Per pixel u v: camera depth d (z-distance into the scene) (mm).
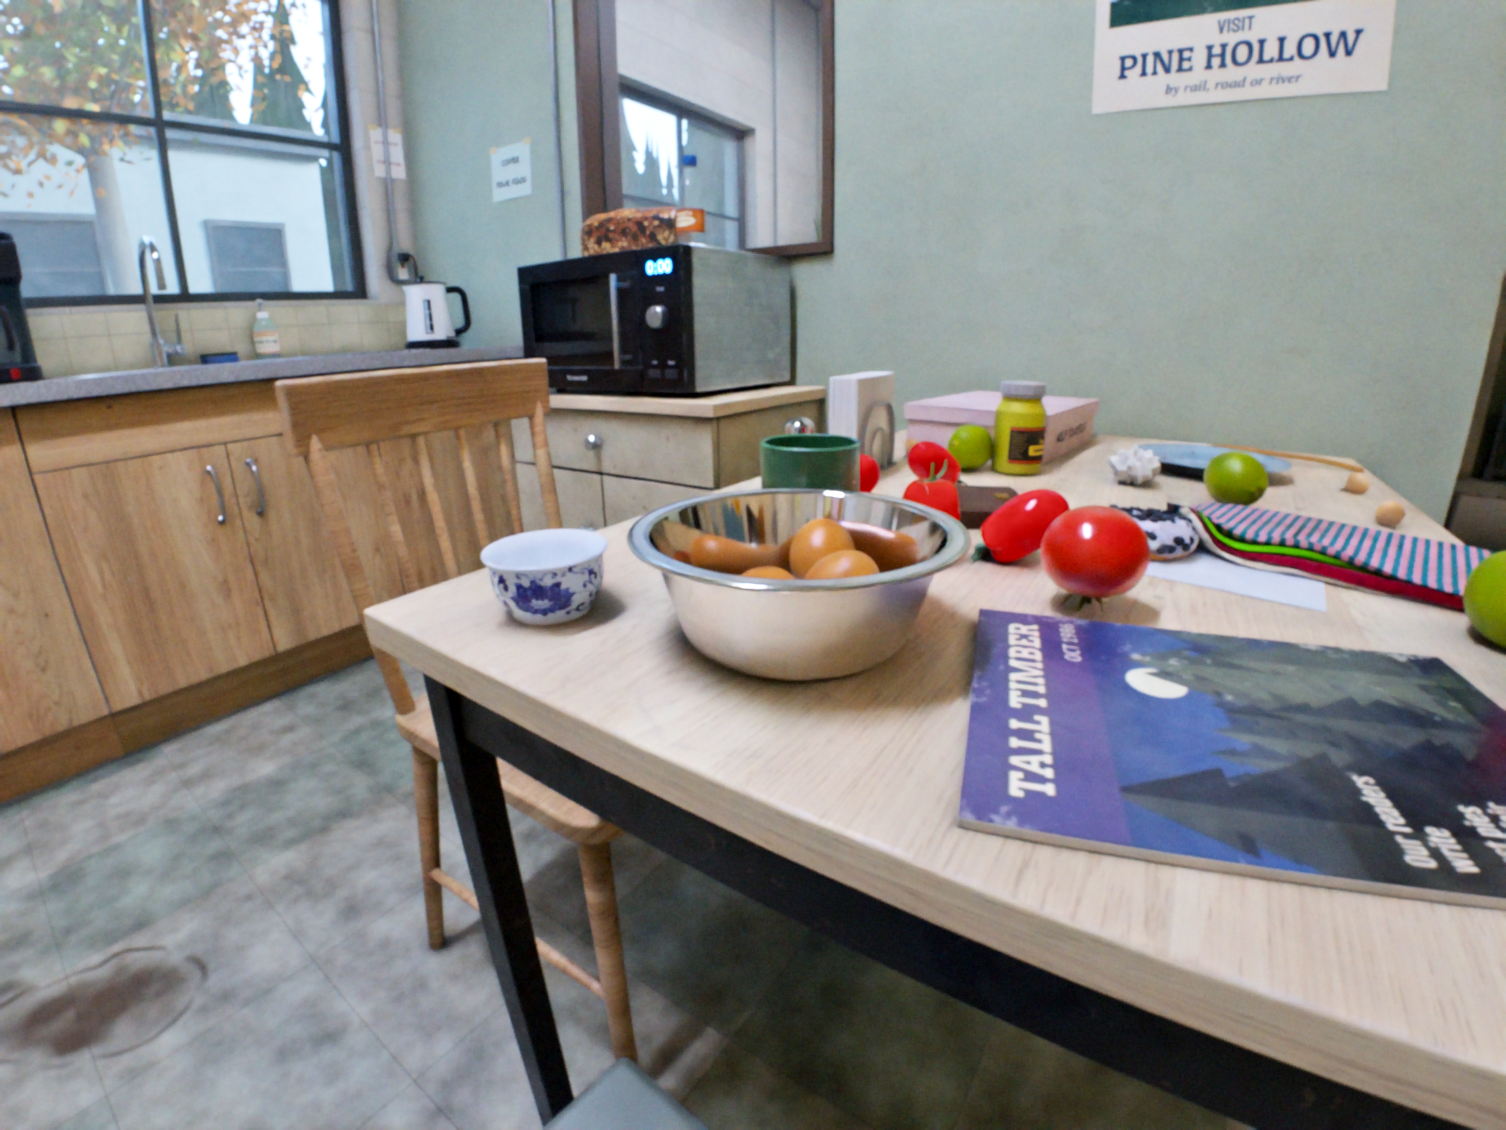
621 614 440
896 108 1259
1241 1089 204
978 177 1211
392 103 2126
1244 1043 171
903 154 1278
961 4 1133
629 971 943
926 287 1330
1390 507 593
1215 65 943
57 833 1140
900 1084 768
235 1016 824
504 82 1851
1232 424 1078
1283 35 879
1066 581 406
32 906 963
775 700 334
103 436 1247
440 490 1973
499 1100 747
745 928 1021
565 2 1646
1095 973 195
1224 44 927
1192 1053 212
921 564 320
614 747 311
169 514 1379
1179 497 727
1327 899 192
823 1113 737
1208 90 960
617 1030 726
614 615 438
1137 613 423
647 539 367
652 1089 392
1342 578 450
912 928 275
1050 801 244
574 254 1866
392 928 1001
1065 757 270
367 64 2025
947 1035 830
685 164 1322
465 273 2181
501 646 394
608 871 691
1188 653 353
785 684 349
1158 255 1076
